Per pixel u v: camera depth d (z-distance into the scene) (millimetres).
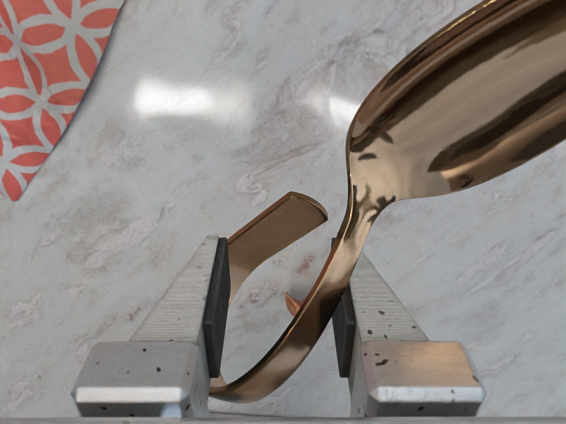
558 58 79
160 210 330
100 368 72
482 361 363
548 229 328
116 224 335
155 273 346
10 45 289
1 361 375
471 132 92
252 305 353
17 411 390
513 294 344
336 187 322
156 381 70
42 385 381
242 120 309
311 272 343
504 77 83
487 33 74
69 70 288
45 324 363
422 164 98
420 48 72
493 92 86
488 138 92
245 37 293
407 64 75
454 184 99
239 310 354
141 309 356
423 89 84
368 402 71
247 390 94
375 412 70
